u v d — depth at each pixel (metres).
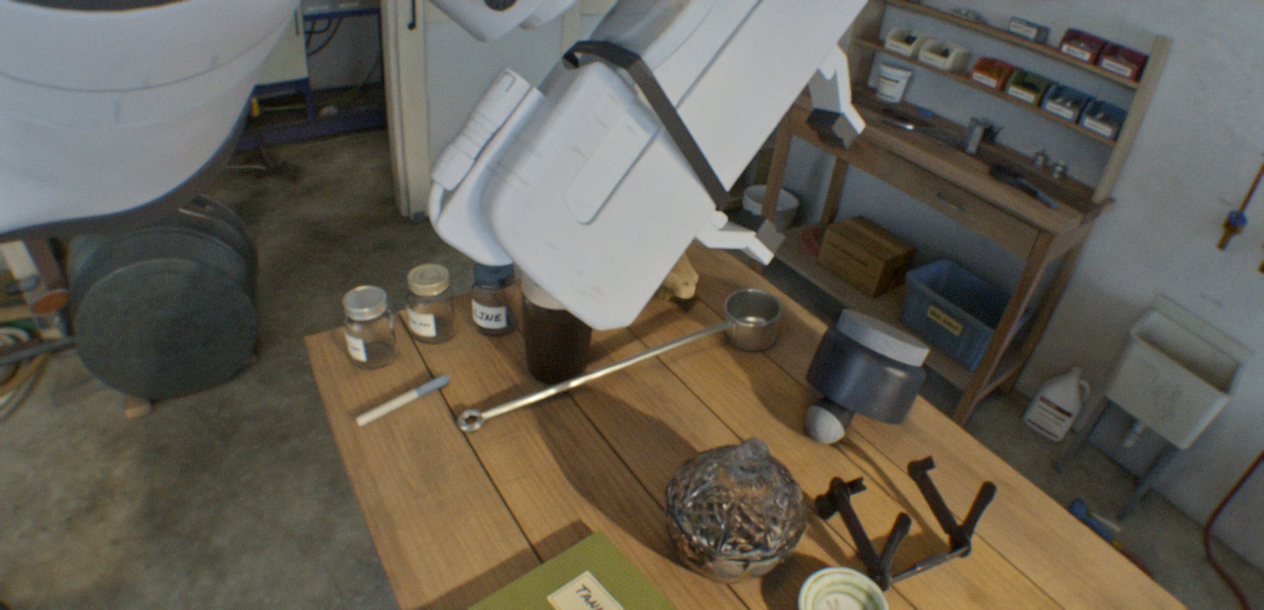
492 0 0.150
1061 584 0.629
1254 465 1.485
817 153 2.906
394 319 0.902
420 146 2.689
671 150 0.215
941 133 2.090
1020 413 2.206
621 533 0.651
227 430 1.689
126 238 1.460
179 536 1.365
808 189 3.015
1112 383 1.718
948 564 0.650
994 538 0.684
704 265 1.135
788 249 2.630
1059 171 1.866
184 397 1.760
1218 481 1.700
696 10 0.185
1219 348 1.629
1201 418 1.490
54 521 1.291
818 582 0.605
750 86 0.220
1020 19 1.822
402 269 2.527
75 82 0.083
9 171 0.116
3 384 1.542
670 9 0.191
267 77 3.146
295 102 3.768
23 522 1.258
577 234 0.209
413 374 0.811
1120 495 1.877
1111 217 1.867
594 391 0.831
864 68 2.487
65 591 1.150
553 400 0.807
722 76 0.213
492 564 0.598
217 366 1.779
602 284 0.221
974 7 2.065
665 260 0.230
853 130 0.264
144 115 0.105
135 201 0.152
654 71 0.200
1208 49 1.462
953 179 1.809
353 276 2.443
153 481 1.480
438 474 0.682
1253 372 1.558
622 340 0.928
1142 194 1.758
